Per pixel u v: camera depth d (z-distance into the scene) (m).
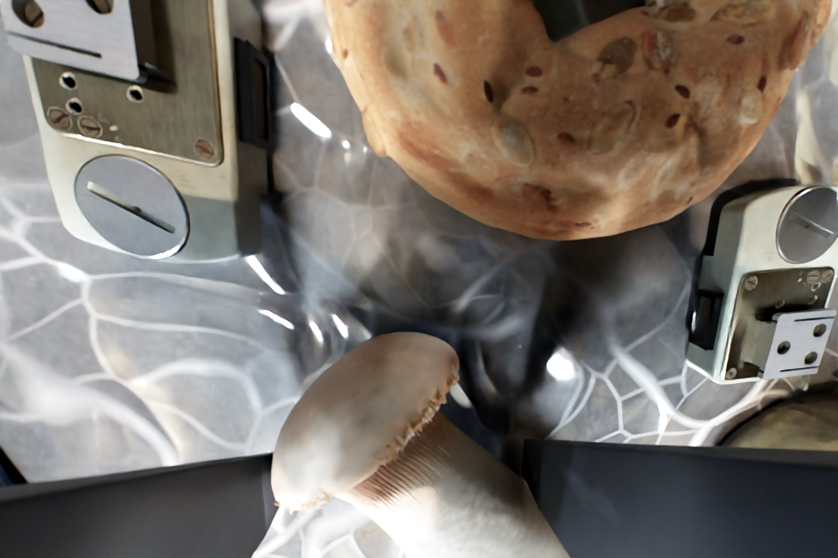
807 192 0.083
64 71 0.058
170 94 0.061
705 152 0.064
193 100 0.061
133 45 0.055
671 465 0.052
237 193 0.068
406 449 0.071
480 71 0.054
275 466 0.068
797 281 0.091
